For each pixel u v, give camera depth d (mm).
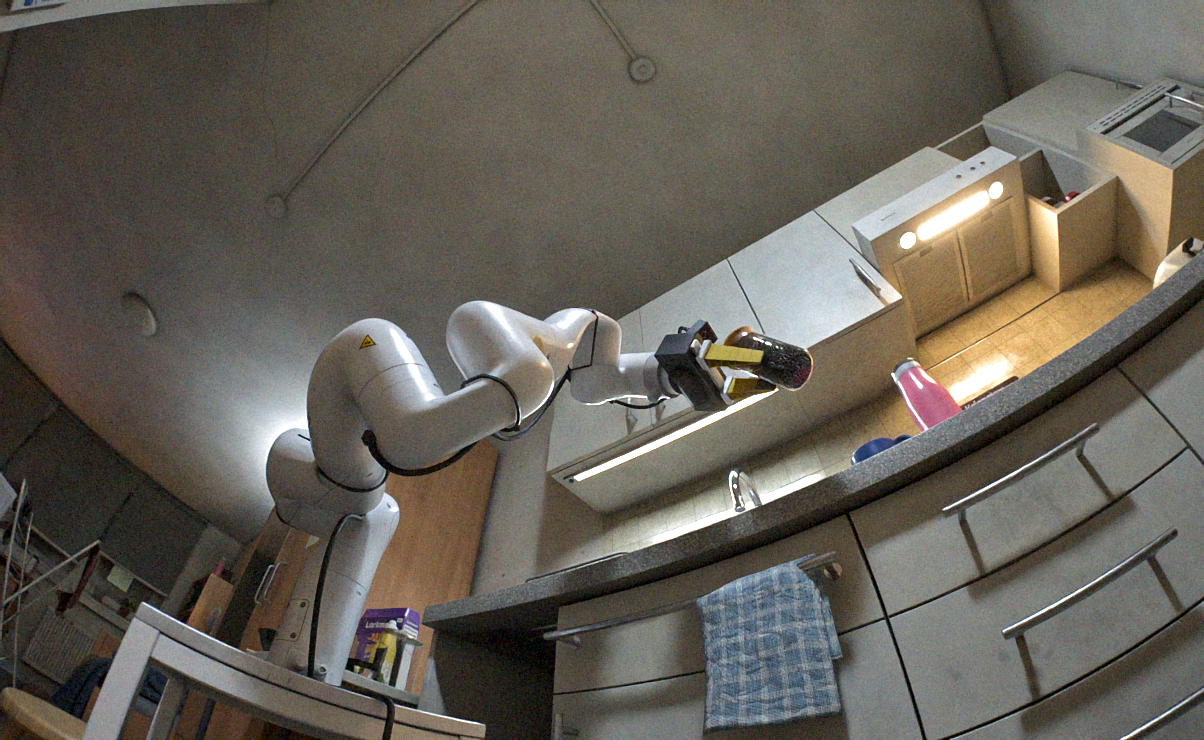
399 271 2111
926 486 462
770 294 1329
